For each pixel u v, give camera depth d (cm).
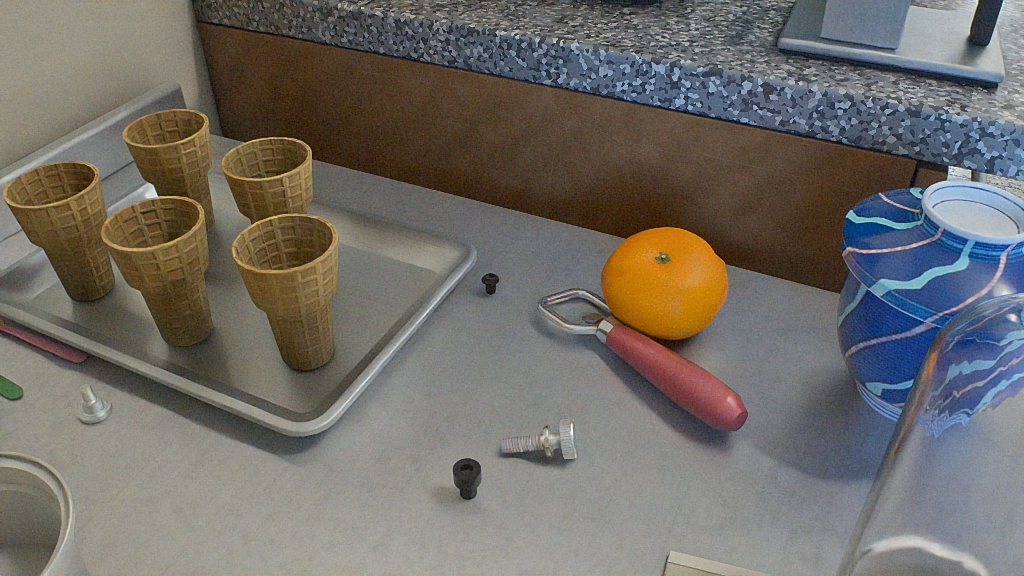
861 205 40.3
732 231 58.4
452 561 35.4
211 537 36.4
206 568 35.1
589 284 50.9
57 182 48.2
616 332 45.0
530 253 53.6
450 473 39.3
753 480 38.8
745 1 62.5
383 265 52.3
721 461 39.7
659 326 44.3
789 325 47.7
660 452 40.2
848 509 37.4
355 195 59.4
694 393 40.6
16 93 56.9
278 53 67.8
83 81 61.6
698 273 44.3
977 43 52.5
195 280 43.6
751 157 54.6
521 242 54.6
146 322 48.0
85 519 37.1
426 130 65.5
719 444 40.6
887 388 38.9
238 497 38.2
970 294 34.2
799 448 40.3
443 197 59.1
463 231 55.6
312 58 66.5
